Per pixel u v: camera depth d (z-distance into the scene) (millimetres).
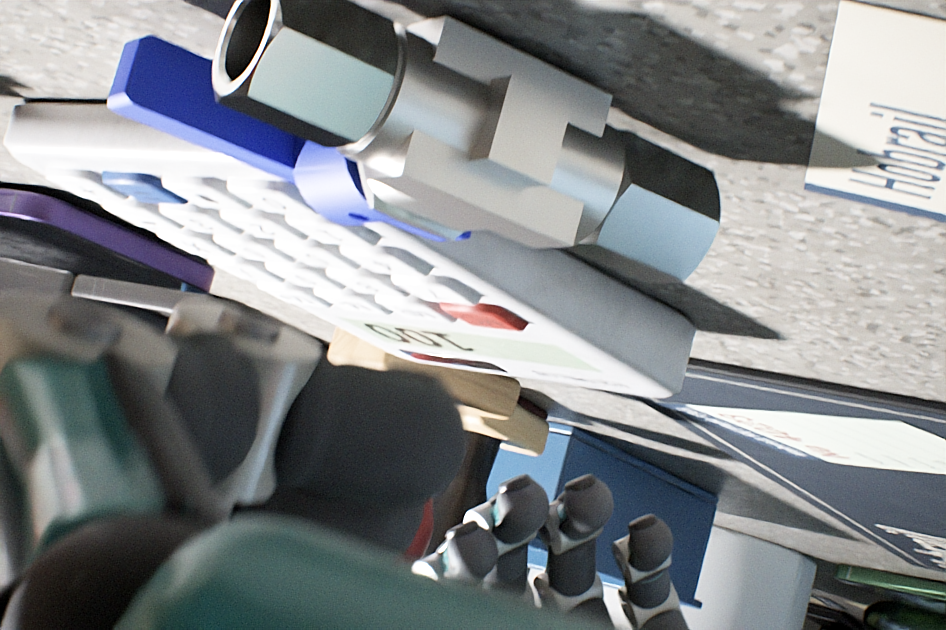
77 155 402
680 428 655
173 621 61
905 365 443
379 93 272
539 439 703
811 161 302
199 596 62
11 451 80
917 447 532
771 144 301
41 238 555
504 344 455
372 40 272
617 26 266
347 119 272
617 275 432
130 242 543
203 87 312
